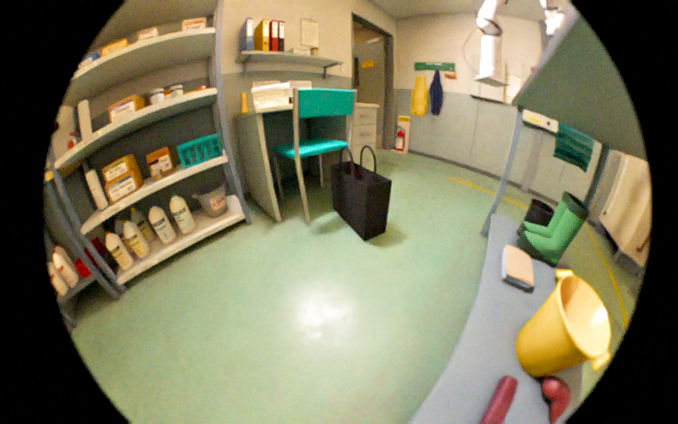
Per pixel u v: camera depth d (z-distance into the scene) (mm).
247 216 1059
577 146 358
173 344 347
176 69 564
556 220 453
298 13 922
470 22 1072
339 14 1165
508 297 398
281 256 864
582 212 274
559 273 216
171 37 276
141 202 702
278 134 1393
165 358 277
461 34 1275
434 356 421
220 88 629
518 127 570
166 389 172
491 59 372
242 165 1293
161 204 844
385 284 719
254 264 804
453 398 198
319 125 1462
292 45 1090
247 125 906
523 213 1153
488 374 218
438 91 1909
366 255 875
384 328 543
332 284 726
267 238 983
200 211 1065
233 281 698
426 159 2474
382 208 911
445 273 738
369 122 1394
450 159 2338
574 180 967
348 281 740
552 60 85
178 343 361
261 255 862
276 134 1379
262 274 754
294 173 1727
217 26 414
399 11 1445
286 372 392
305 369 409
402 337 505
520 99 410
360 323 567
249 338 478
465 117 1899
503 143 1652
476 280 672
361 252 894
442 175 1888
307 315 593
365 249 912
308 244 947
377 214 913
